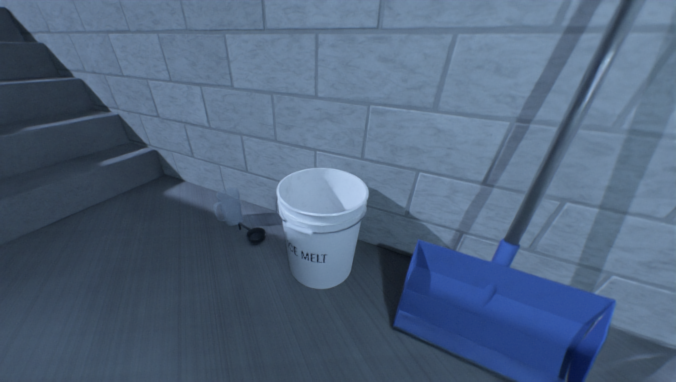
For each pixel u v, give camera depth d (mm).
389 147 823
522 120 629
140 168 1455
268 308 803
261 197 1266
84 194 1240
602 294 741
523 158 666
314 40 767
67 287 857
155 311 787
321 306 813
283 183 828
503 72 600
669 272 642
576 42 523
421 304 751
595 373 659
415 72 684
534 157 653
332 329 748
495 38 577
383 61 707
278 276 916
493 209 767
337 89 808
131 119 1473
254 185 1245
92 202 1279
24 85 1308
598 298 552
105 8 1119
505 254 618
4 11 1498
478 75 624
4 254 983
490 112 650
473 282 677
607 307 551
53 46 1475
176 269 935
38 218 1108
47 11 1331
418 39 645
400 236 982
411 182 849
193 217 1218
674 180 555
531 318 637
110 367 648
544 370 633
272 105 959
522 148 656
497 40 577
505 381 639
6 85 1254
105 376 631
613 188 610
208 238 1088
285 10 762
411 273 752
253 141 1099
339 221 688
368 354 688
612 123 557
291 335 730
